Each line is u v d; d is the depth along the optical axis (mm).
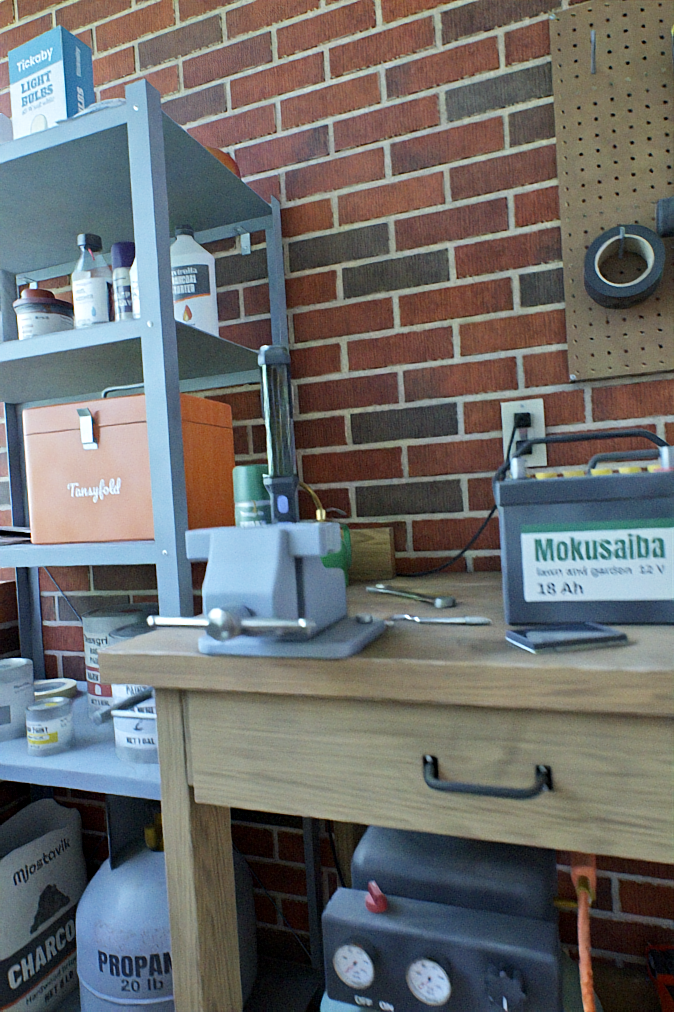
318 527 582
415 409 1202
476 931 755
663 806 530
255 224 1298
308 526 587
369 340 1229
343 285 1244
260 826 1353
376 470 1233
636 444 1073
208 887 743
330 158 1247
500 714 574
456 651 602
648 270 978
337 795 632
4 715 1128
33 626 1546
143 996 1006
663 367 1036
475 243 1153
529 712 565
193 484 1035
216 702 677
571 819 556
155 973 1008
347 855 1185
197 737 687
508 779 573
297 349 1283
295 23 1260
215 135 1330
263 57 1286
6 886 1179
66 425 1047
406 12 1183
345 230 1239
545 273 1114
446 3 1158
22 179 1093
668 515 646
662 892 1083
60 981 1258
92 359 1137
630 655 551
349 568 1161
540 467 1129
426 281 1187
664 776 529
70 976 1281
